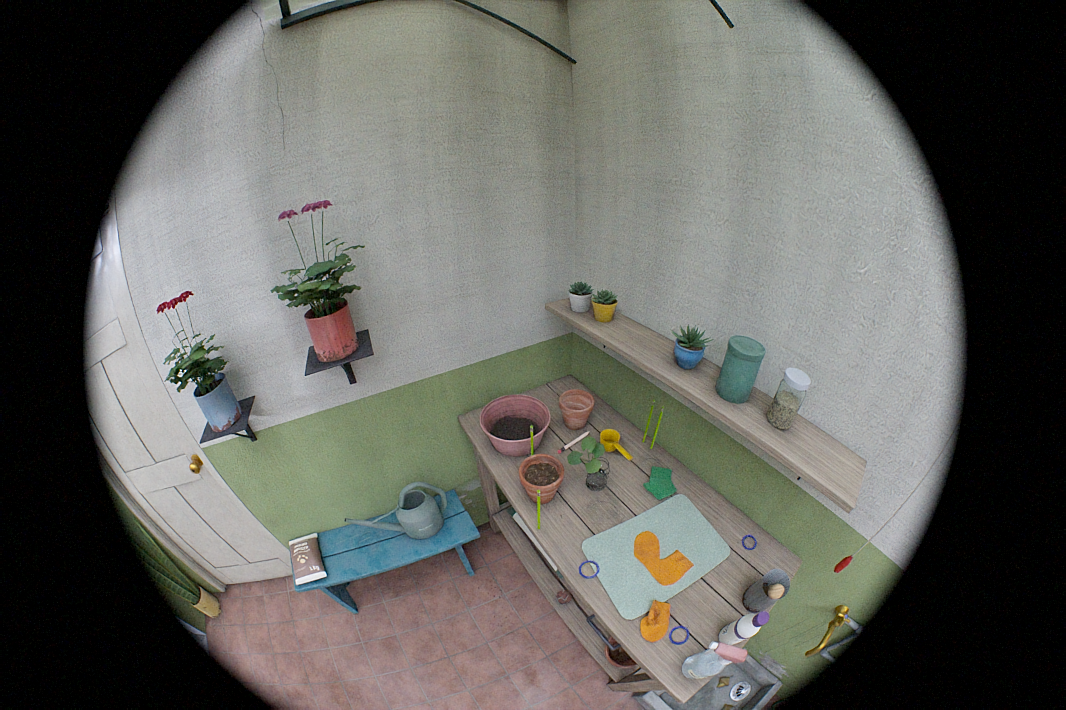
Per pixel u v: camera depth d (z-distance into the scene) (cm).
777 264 54.7
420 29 57.2
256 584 102.1
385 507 124.2
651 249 87.4
